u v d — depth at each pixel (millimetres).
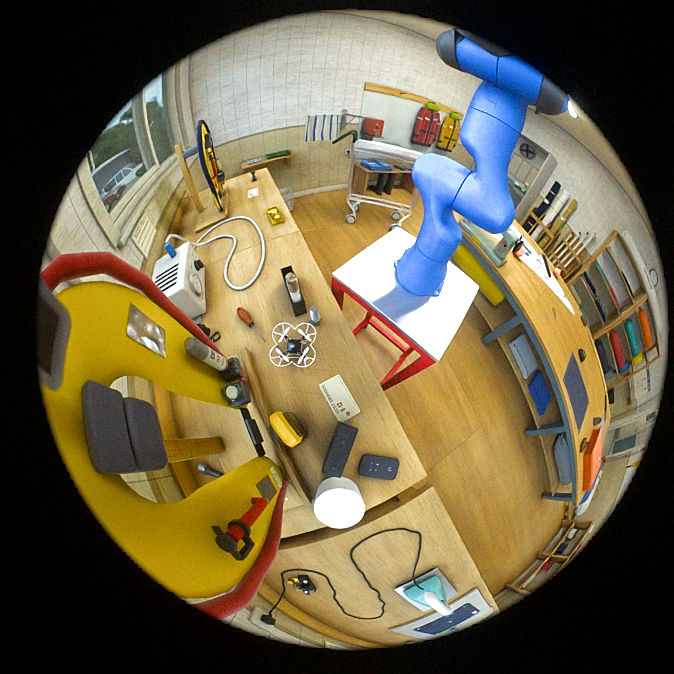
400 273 592
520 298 1071
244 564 74
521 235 1518
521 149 1688
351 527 335
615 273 974
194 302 453
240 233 683
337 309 572
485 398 1376
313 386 476
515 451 1167
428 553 278
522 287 1129
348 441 333
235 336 505
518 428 1264
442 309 579
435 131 1727
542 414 1104
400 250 669
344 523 272
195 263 486
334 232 1978
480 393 1393
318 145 1682
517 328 1492
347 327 552
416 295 590
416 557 273
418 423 1268
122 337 94
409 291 589
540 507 806
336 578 229
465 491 1033
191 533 59
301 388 470
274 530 171
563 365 887
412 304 574
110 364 71
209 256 622
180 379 184
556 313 1099
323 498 294
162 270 405
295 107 1101
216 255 626
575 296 1947
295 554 264
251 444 380
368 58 600
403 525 331
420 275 530
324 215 2105
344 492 304
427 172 305
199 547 51
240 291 567
